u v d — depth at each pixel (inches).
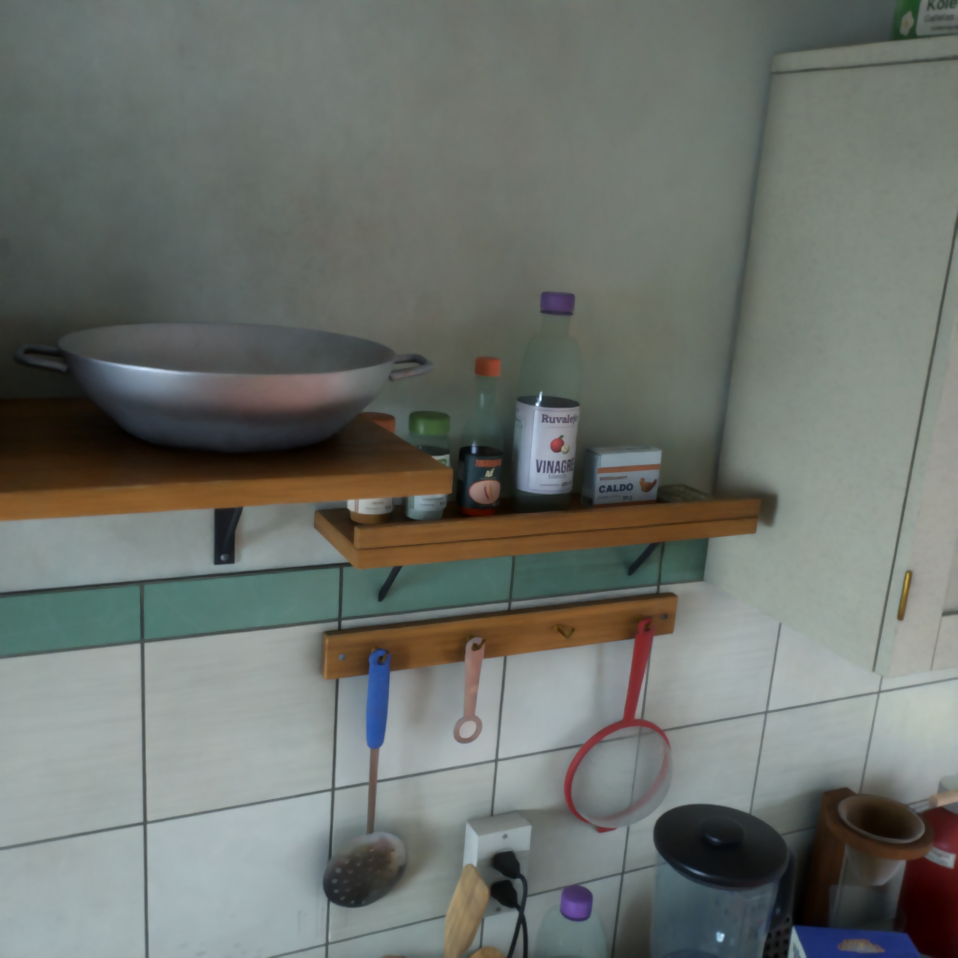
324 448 33.83
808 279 45.49
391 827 49.38
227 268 39.72
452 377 44.77
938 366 39.94
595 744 51.98
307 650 45.06
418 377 44.13
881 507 42.69
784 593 47.94
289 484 30.41
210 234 39.14
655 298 47.85
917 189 40.24
